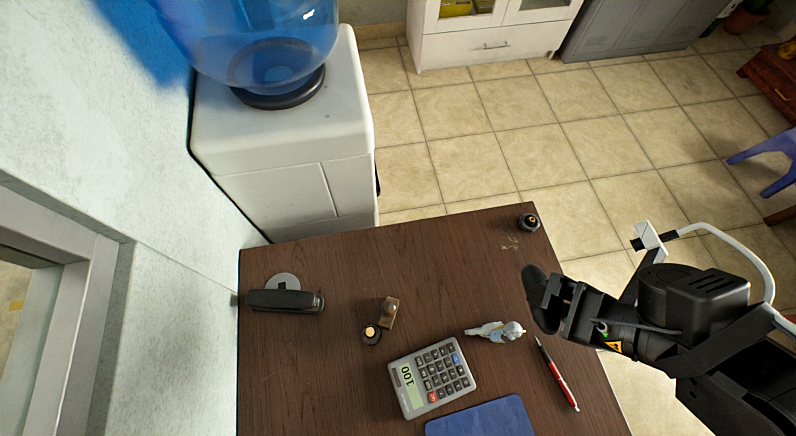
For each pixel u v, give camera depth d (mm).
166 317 439
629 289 377
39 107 306
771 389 249
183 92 589
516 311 679
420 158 1756
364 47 2128
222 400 548
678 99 2004
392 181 1688
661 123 1915
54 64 330
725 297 269
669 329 303
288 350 634
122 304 374
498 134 1844
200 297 532
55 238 322
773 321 262
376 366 626
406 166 1731
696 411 284
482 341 651
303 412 590
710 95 2026
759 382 259
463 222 765
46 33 327
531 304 432
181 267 493
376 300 680
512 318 672
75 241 343
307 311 659
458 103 1937
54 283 348
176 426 423
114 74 416
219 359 560
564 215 1630
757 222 1644
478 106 1931
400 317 667
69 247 335
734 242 346
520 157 1778
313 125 585
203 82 622
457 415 591
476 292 694
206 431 487
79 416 316
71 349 321
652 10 1861
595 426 593
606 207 1657
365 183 758
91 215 346
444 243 740
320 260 714
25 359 315
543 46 2000
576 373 631
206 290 555
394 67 2055
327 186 741
